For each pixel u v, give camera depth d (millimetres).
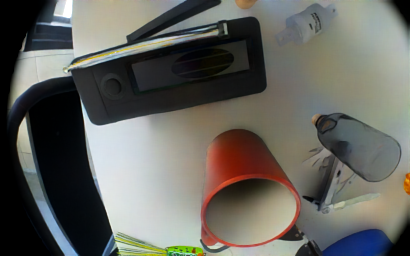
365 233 291
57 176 266
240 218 181
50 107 236
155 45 108
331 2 173
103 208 395
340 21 179
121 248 284
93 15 167
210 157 182
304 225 281
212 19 175
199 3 83
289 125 218
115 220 260
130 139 215
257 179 223
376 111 218
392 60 195
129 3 166
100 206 385
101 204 390
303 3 173
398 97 212
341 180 234
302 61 193
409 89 209
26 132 964
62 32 255
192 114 208
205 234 181
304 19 155
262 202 191
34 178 1014
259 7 173
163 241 279
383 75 201
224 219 173
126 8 167
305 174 245
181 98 127
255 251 298
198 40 114
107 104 126
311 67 196
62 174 278
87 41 175
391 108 217
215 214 170
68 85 232
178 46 115
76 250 287
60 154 270
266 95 204
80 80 118
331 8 160
